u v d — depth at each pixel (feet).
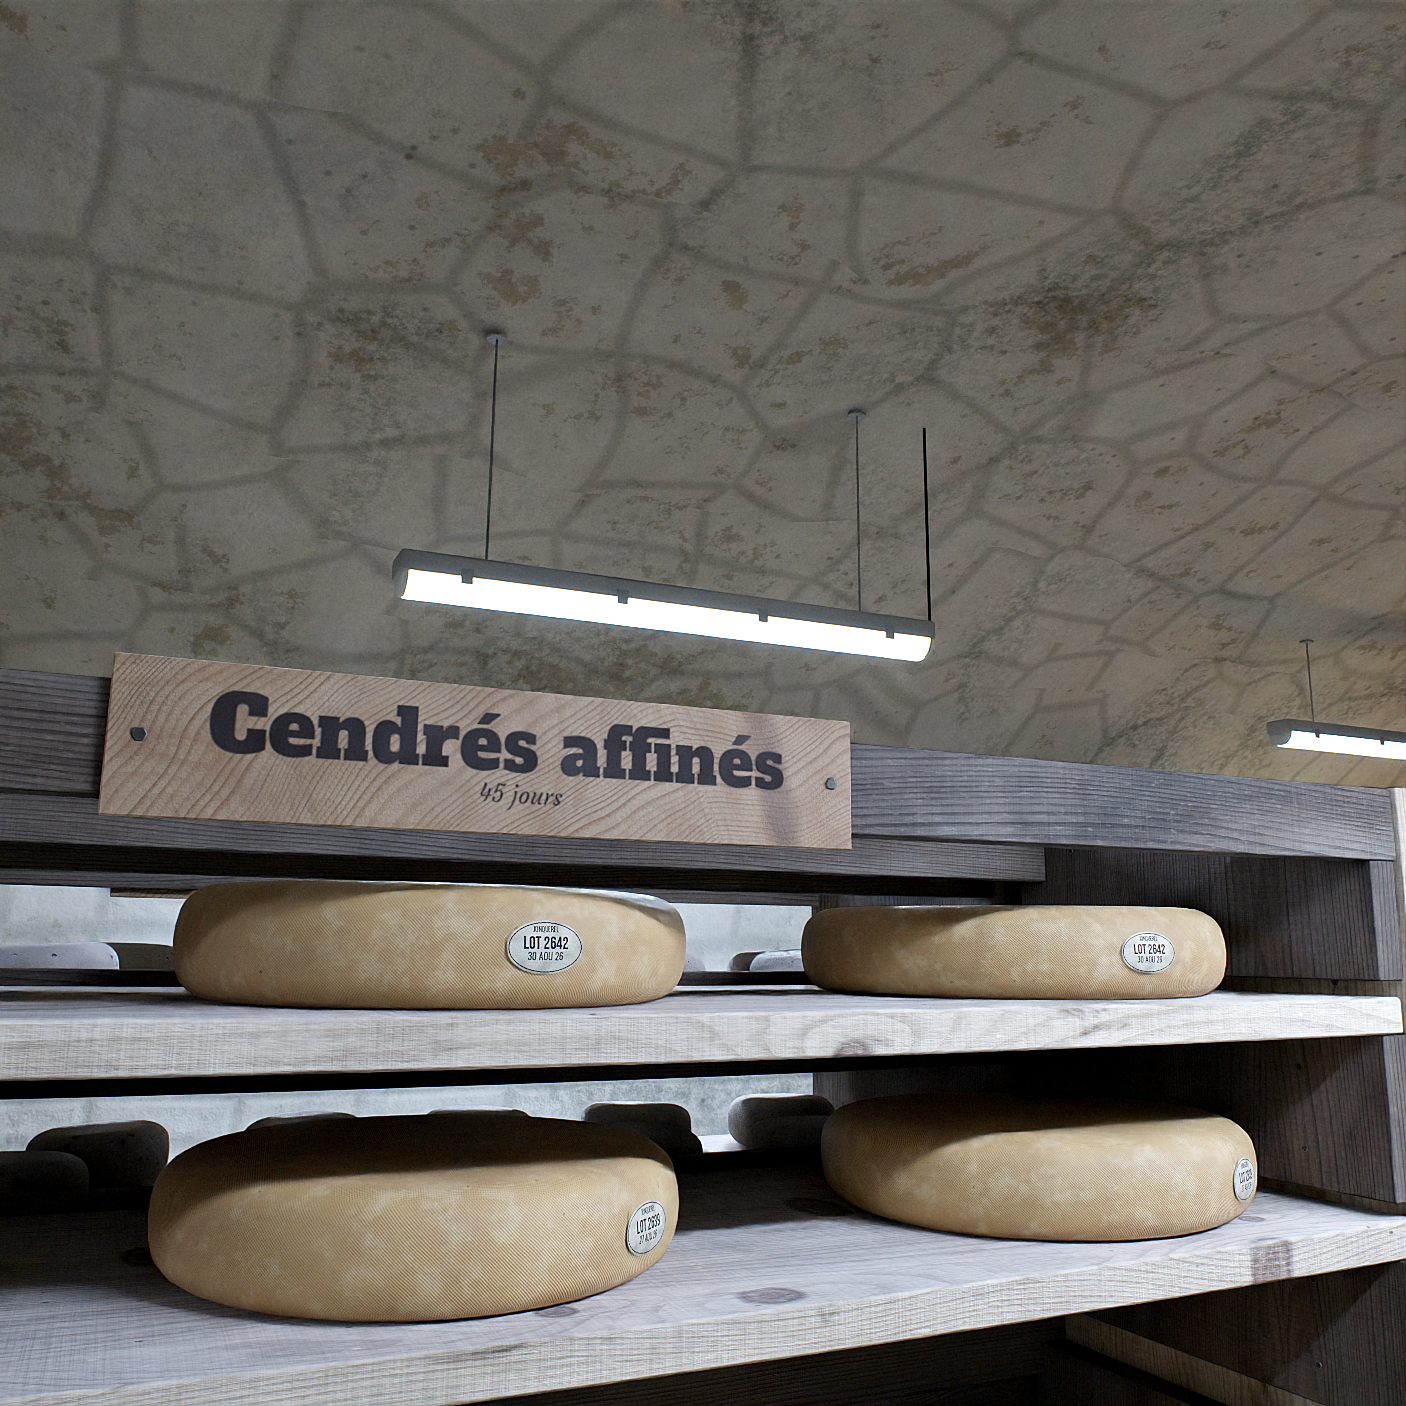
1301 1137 3.284
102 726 1.976
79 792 1.950
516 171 7.182
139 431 8.658
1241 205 7.729
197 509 9.325
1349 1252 2.925
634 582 8.338
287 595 10.166
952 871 4.155
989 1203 2.822
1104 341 9.089
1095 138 7.111
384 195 7.265
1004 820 2.697
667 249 7.873
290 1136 2.770
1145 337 9.079
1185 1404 3.539
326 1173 2.336
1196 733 14.742
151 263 7.508
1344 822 3.153
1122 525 11.432
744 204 7.569
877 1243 2.808
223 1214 2.217
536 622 11.030
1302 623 13.431
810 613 8.883
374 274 7.821
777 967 4.435
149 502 9.177
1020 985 2.918
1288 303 8.802
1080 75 6.618
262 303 7.901
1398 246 8.172
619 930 2.451
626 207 7.514
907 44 6.418
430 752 2.176
